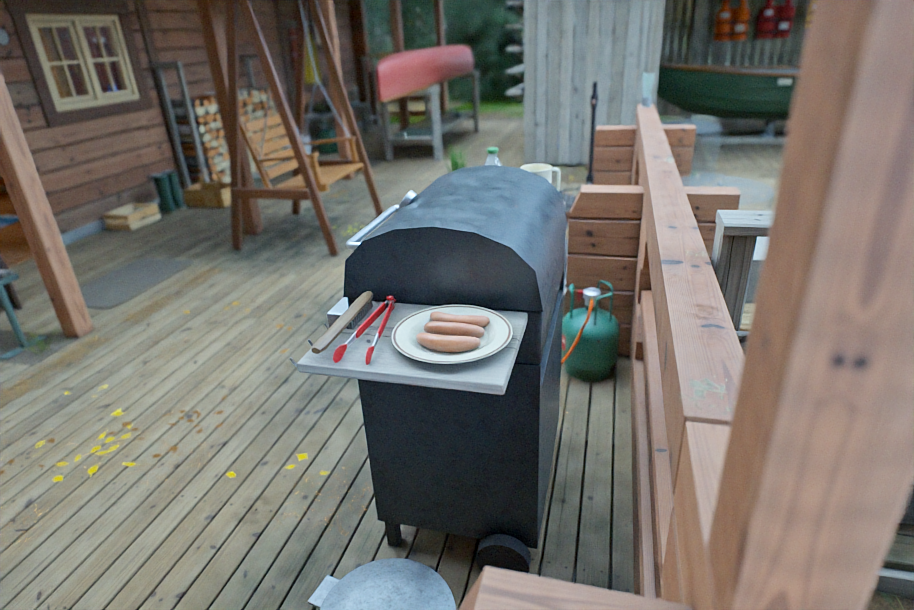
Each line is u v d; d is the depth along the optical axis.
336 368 1.113
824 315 0.393
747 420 0.499
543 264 1.337
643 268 2.102
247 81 6.852
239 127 3.896
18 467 2.181
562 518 1.818
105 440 2.305
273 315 3.276
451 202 1.426
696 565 0.673
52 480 2.104
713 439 0.792
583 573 1.632
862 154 0.347
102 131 4.966
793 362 0.413
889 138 0.340
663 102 8.811
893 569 1.623
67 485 2.076
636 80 6.047
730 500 0.540
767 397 0.445
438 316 1.217
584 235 2.479
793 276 0.403
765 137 6.833
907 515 1.711
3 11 4.108
